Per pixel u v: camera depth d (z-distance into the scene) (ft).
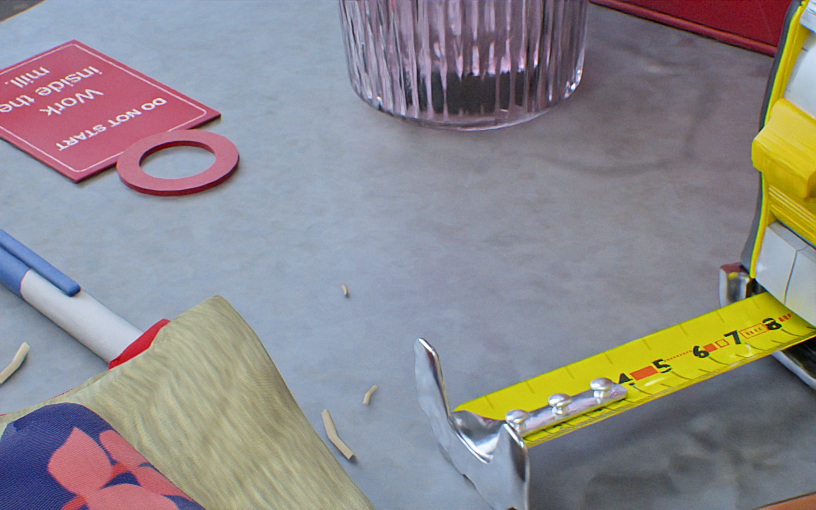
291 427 1.245
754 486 1.309
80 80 1.842
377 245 1.584
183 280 1.551
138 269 1.567
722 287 1.449
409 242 1.586
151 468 1.198
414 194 1.649
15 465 1.172
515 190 1.648
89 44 1.918
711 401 1.391
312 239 1.595
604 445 1.354
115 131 1.753
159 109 1.785
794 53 1.338
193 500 1.189
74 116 1.781
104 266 1.573
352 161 1.700
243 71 1.853
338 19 1.941
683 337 1.405
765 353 1.367
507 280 1.533
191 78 1.846
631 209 1.616
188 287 1.542
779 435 1.355
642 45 1.869
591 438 1.361
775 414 1.375
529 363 1.439
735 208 1.611
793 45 1.335
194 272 1.560
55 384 1.439
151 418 1.256
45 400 1.423
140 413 1.260
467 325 1.484
